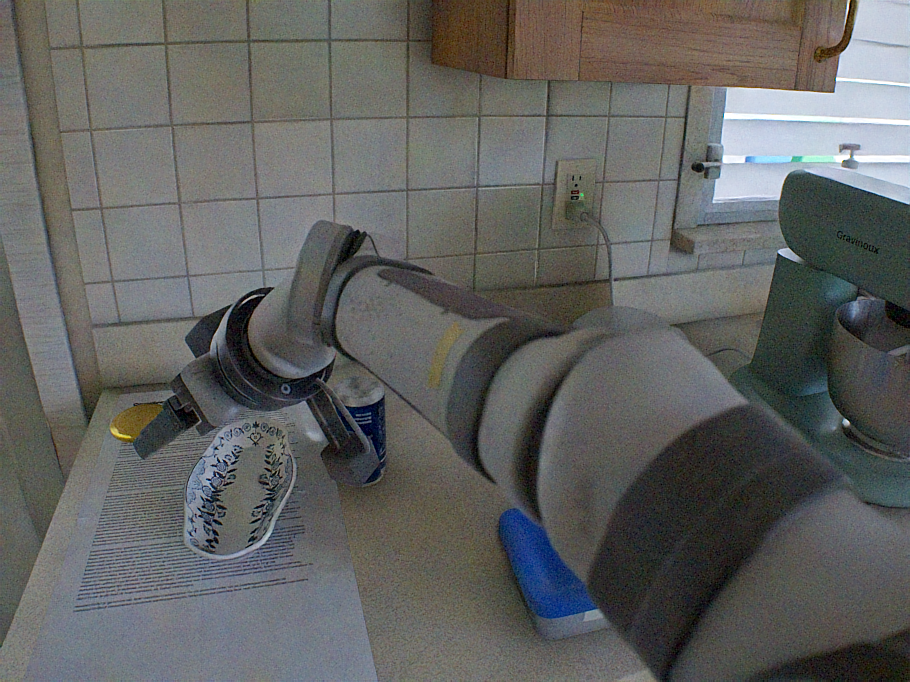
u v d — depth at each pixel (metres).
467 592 0.581
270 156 0.865
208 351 0.377
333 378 0.953
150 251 0.855
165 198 0.839
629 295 1.113
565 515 0.128
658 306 1.142
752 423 0.120
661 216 1.095
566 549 0.134
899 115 1.339
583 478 0.126
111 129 0.787
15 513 1.024
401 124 0.907
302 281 0.282
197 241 0.872
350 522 0.665
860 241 0.719
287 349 0.325
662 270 1.134
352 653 0.509
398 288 0.227
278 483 0.700
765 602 0.095
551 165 0.999
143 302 0.874
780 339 0.873
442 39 0.826
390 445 0.802
